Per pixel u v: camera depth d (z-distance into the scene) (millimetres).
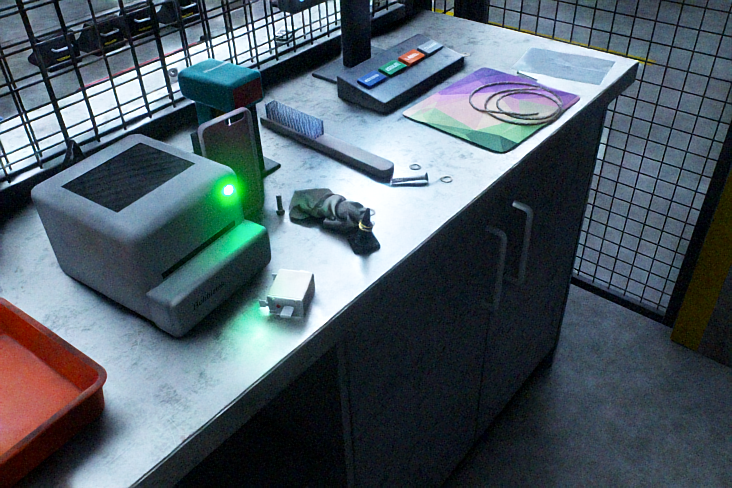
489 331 1392
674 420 1785
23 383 721
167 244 743
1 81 3652
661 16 4145
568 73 1308
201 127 843
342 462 1088
